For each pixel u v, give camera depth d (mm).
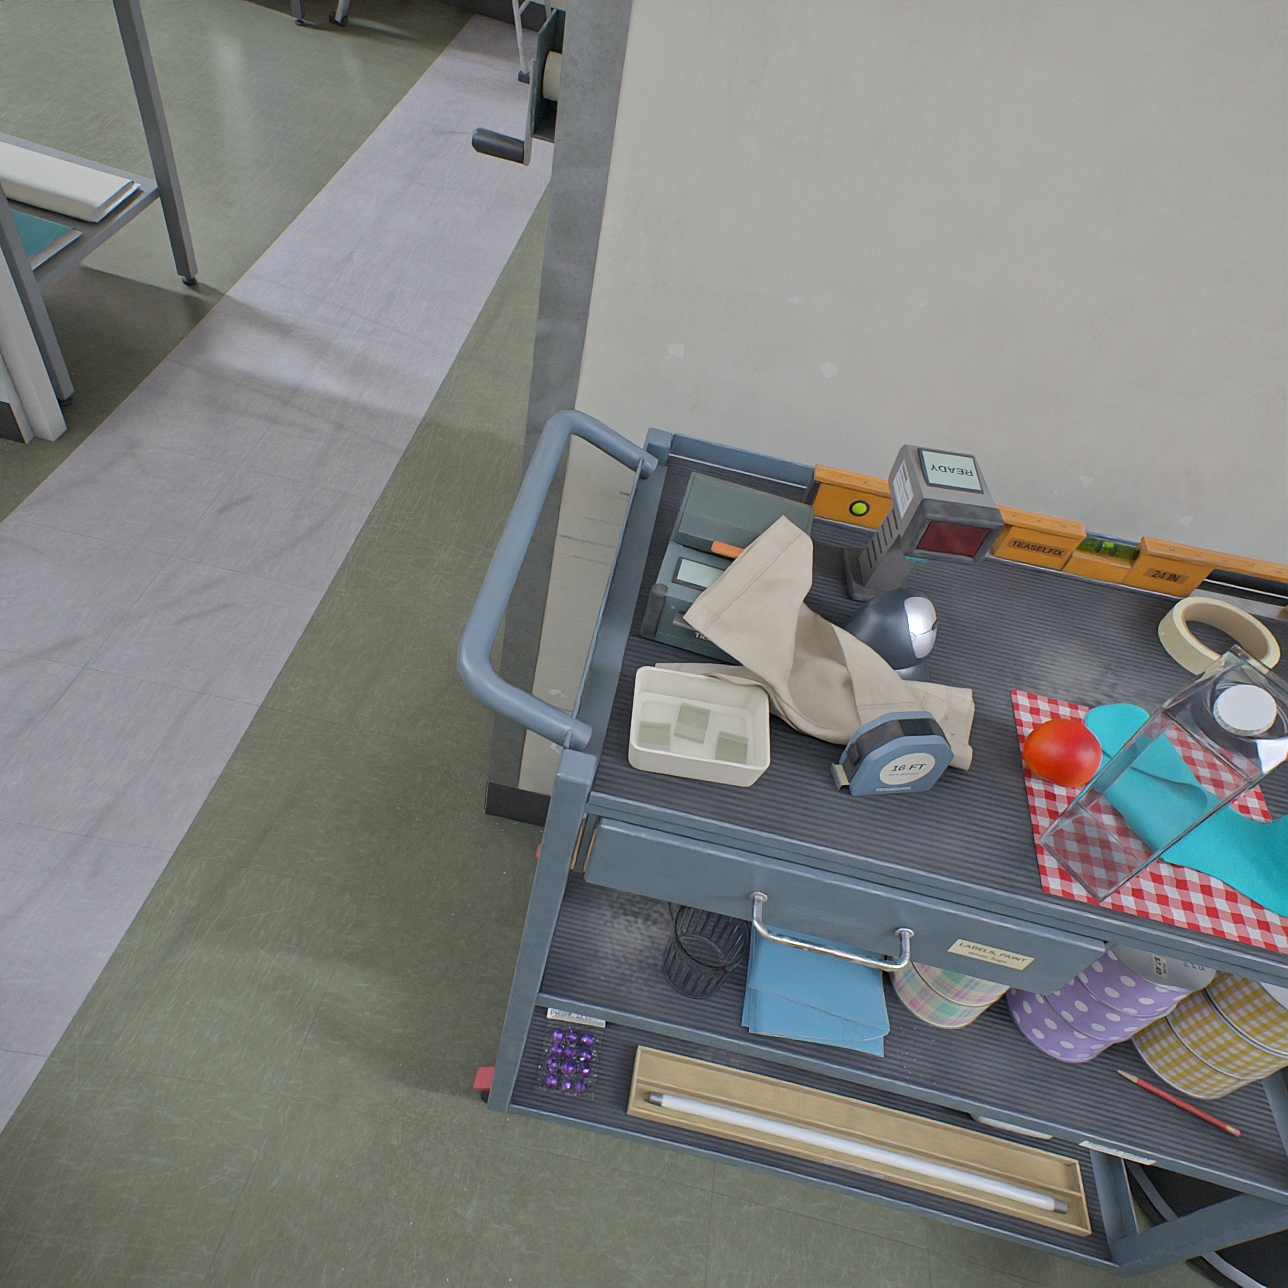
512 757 1566
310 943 1500
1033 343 937
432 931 1545
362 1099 1374
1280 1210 1054
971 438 1018
